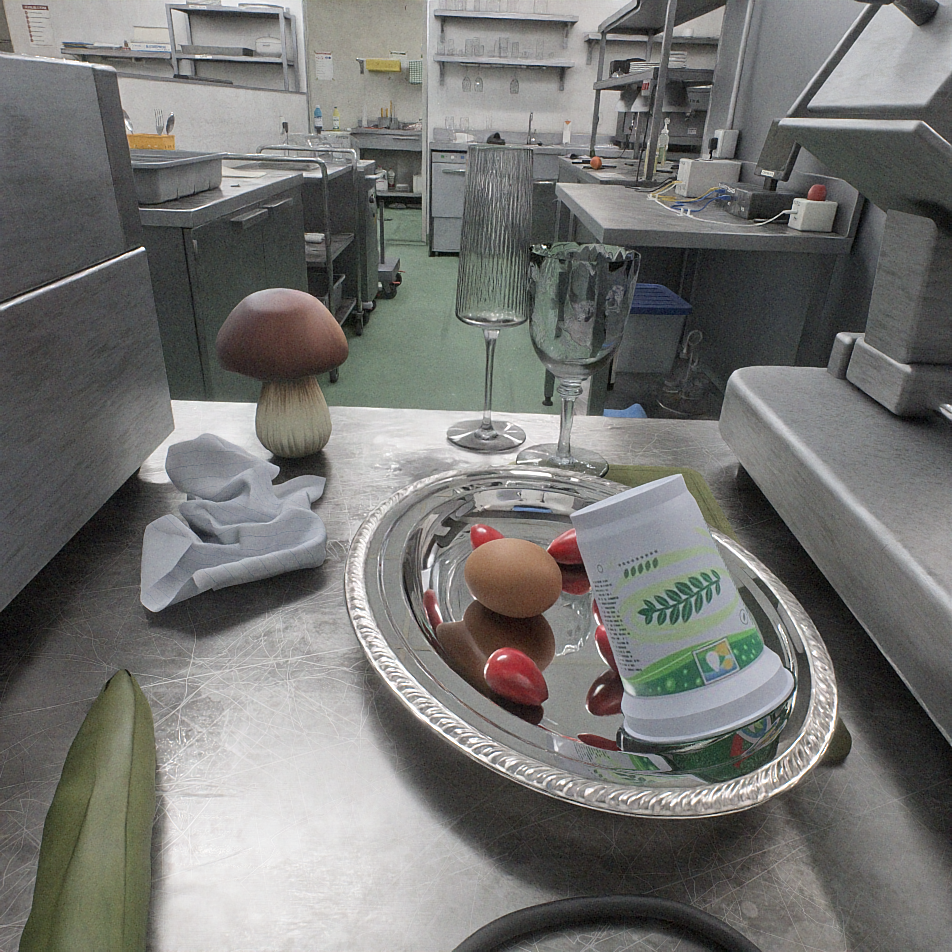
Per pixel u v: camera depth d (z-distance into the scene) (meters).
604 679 0.352
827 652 0.337
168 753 0.309
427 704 0.294
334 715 0.332
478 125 6.223
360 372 3.412
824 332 1.844
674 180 2.510
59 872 0.222
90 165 0.422
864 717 0.344
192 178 1.914
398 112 8.945
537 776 0.266
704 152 2.873
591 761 0.277
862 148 0.437
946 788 0.309
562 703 0.337
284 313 0.507
